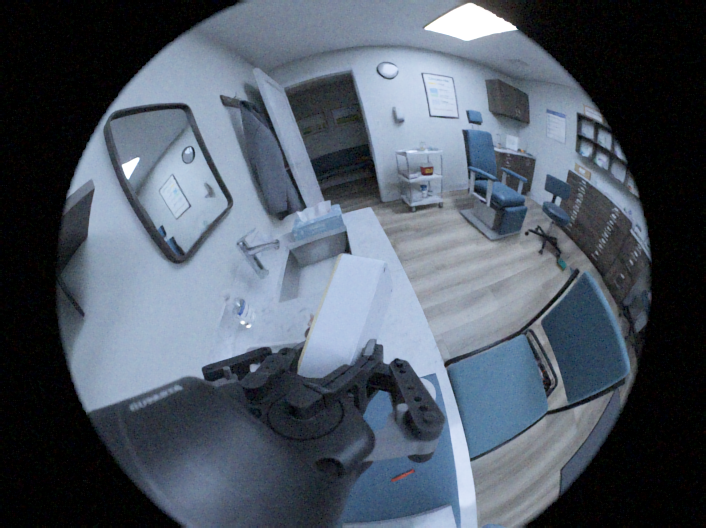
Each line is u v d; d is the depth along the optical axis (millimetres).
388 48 682
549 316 329
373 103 1364
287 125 1141
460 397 430
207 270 425
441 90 1119
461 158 1933
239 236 633
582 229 724
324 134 2758
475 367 478
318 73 959
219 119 419
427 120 1524
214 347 360
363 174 3566
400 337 358
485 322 966
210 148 414
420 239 1694
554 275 908
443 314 1114
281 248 742
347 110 2391
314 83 1681
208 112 326
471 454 269
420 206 2153
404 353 332
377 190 2853
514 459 274
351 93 2097
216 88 296
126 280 133
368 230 658
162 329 218
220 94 349
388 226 1979
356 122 2616
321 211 722
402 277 466
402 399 61
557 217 775
